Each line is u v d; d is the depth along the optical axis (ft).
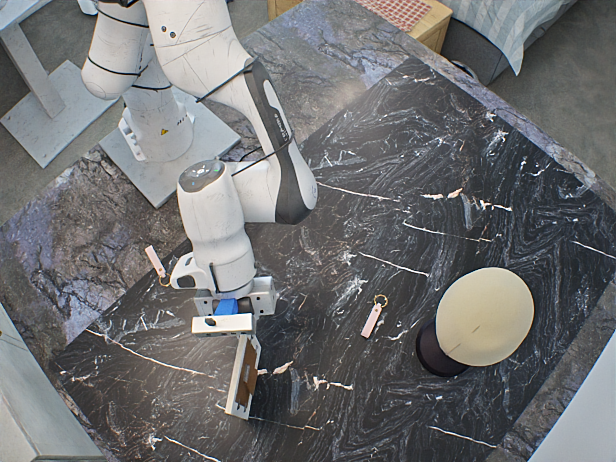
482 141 4.019
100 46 2.613
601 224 3.696
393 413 3.089
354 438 3.019
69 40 8.399
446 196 3.784
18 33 5.869
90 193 3.777
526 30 6.322
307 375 3.196
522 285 2.403
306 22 4.618
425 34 6.473
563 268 3.529
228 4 8.707
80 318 3.332
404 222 3.684
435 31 6.657
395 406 3.108
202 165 2.182
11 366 4.033
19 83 7.953
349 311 3.388
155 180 3.761
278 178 2.257
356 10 4.710
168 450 2.958
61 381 3.122
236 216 2.196
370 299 3.426
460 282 2.481
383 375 3.198
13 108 7.630
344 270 3.517
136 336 3.286
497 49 6.874
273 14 7.831
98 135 7.384
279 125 2.158
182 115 3.724
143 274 3.489
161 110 3.381
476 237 3.636
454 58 7.716
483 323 2.279
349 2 4.765
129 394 3.109
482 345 2.289
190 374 3.184
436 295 3.440
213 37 1.908
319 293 3.442
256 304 2.435
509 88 7.883
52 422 3.937
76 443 4.058
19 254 3.537
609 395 2.572
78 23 8.613
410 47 4.487
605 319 3.351
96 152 3.949
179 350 3.253
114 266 3.511
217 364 3.218
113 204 3.734
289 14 4.671
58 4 8.941
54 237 3.606
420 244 3.608
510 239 3.631
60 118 7.495
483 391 3.143
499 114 4.157
